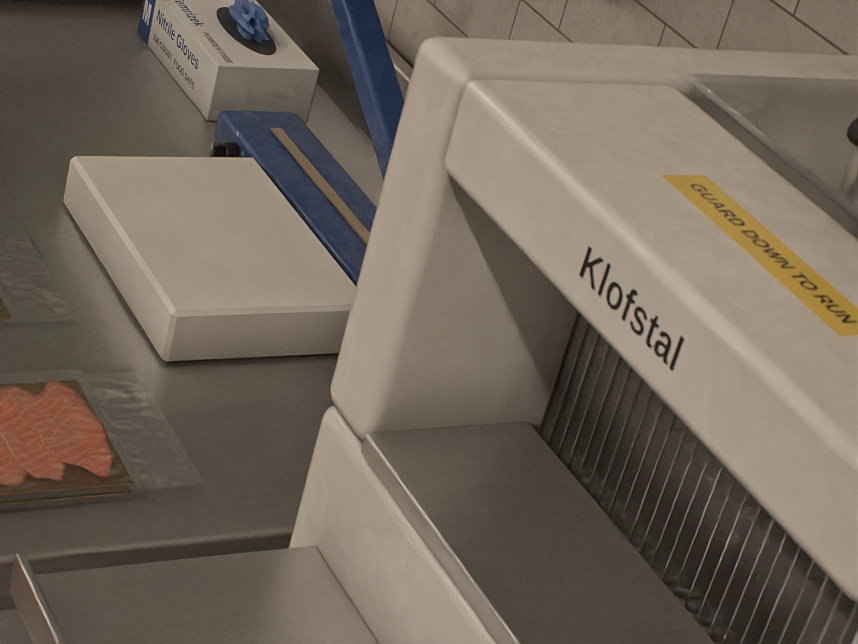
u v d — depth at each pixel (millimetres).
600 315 970
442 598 1119
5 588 1359
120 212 1714
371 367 1183
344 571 1225
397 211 1147
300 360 1673
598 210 971
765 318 904
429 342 1178
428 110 1111
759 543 1079
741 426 877
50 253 1726
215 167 1839
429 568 1132
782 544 1046
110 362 1595
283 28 2277
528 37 1890
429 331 1173
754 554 1083
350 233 1794
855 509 814
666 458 1143
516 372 1227
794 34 1553
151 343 1637
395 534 1165
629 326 949
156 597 1171
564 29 1835
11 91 1994
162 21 2145
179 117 2041
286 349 1663
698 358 903
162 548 1407
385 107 1734
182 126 2024
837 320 920
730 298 913
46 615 1104
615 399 1190
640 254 941
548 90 1087
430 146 1110
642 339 940
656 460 1160
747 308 908
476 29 1973
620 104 1096
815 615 1029
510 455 1213
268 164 1879
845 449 821
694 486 1128
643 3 1726
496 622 1068
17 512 1392
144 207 1733
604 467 1201
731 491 1084
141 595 1169
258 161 1887
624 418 1184
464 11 1992
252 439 1549
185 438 1527
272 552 1238
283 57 2082
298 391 1629
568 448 1234
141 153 1945
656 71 1158
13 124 1930
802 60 1245
